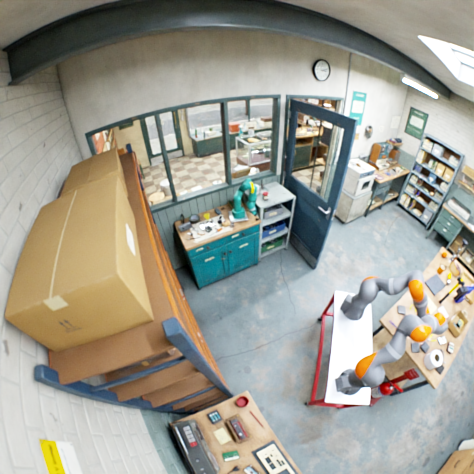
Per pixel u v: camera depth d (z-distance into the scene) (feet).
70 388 1.319
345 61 6.643
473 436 2.647
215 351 7.360
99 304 1.326
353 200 10.740
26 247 1.428
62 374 1.275
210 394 4.186
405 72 4.348
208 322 8.207
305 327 7.929
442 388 4.995
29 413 0.759
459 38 1.016
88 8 1.155
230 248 8.382
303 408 5.731
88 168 3.062
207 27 2.276
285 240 11.320
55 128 3.137
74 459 0.833
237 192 7.852
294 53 5.759
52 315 1.153
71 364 1.364
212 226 8.014
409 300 5.582
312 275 9.690
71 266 1.272
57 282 1.164
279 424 5.396
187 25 2.057
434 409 4.493
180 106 5.603
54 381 1.153
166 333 1.455
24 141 1.895
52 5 0.631
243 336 7.781
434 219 11.590
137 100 4.863
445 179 9.239
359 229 11.847
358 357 4.983
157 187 15.649
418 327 3.122
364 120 9.582
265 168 15.039
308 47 5.725
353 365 4.841
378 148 10.814
